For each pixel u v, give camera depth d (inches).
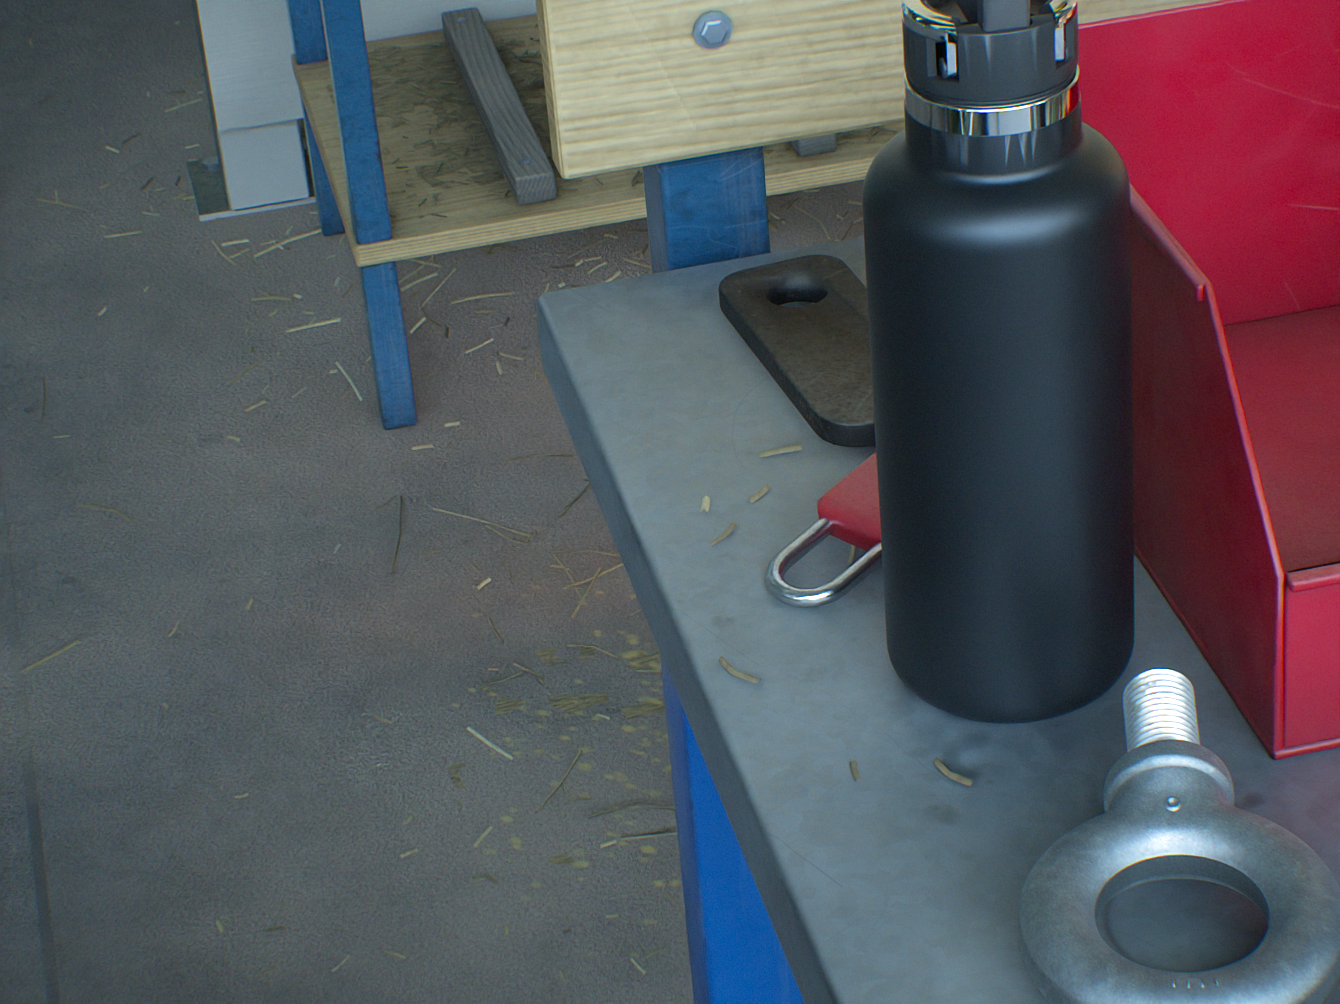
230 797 96.42
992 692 37.91
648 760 96.36
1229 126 44.15
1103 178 35.45
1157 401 39.20
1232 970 33.15
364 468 111.80
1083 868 34.54
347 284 123.34
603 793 95.16
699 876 51.53
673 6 46.92
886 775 37.81
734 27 47.29
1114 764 35.76
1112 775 35.66
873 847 36.70
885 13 47.71
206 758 98.18
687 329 47.17
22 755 99.00
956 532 36.95
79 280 125.34
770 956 52.52
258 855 93.95
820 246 49.02
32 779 97.91
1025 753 37.96
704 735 40.05
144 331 121.43
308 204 129.35
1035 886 34.40
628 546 43.55
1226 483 37.24
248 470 112.30
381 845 93.89
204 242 127.24
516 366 116.82
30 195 132.01
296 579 106.20
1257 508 36.35
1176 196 44.50
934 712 38.78
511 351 117.95
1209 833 34.84
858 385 44.62
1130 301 36.63
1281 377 44.40
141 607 105.51
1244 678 37.88
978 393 35.92
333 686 100.87
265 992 88.77
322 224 126.50
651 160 48.02
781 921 36.97
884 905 35.82
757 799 37.65
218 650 103.05
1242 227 44.96
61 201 131.32
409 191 113.31
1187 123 43.99
